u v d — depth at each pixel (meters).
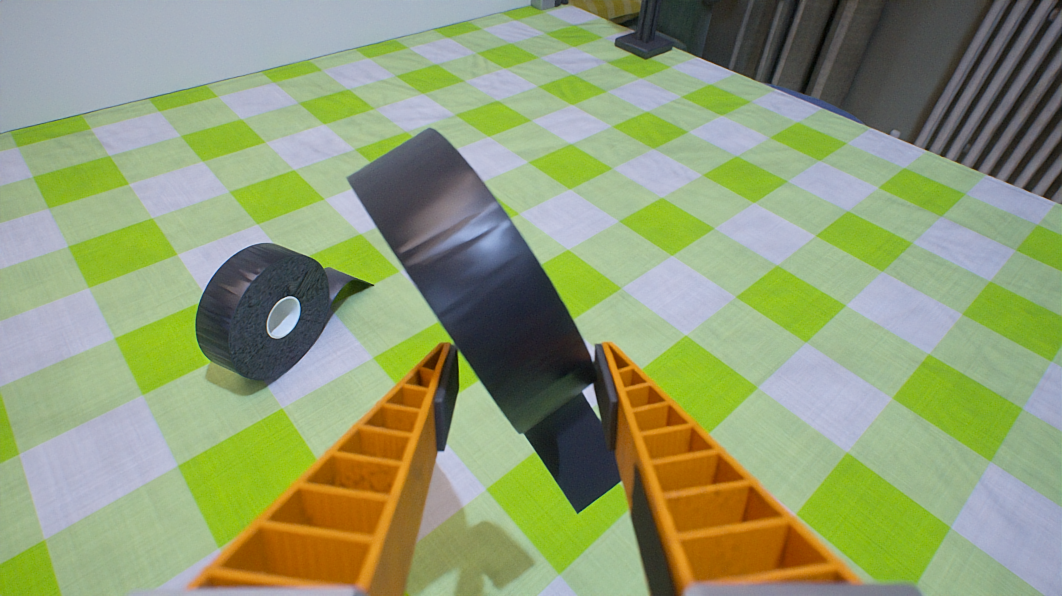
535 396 0.137
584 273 0.475
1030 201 0.587
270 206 0.520
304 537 0.087
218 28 0.659
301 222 0.505
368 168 0.142
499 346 0.126
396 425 0.126
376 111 0.657
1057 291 0.488
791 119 0.693
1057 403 0.402
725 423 0.377
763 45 1.817
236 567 0.084
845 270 0.495
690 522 0.098
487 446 0.356
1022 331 0.452
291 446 0.349
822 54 1.729
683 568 0.080
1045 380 0.417
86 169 0.546
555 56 0.795
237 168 0.560
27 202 0.506
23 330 0.404
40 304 0.422
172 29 0.631
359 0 0.749
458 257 0.123
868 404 0.394
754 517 0.099
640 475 0.107
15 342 0.396
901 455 0.366
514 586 0.298
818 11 1.672
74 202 0.509
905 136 1.873
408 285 0.455
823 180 0.597
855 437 0.374
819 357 0.422
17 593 0.286
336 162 0.577
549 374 0.135
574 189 0.563
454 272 0.122
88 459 0.338
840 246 0.518
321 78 0.710
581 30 0.870
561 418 0.202
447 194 0.127
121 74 0.622
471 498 0.331
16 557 0.298
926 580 0.311
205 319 0.333
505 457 0.351
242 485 0.330
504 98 0.696
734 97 0.729
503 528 0.320
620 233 0.516
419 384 0.145
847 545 0.323
